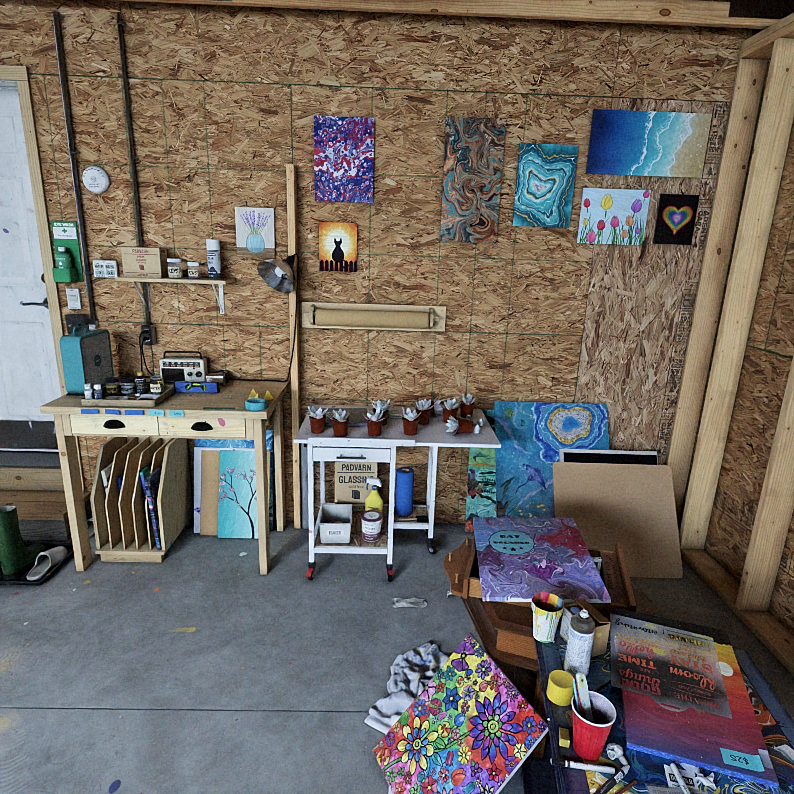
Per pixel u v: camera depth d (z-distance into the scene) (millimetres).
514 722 1591
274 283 2829
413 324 2904
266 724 1935
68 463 2620
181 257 2911
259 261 2923
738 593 2594
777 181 2577
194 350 3049
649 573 2891
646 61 2694
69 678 2108
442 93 2717
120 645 2286
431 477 2926
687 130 2765
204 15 2608
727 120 2774
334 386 3120
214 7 2599
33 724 1905
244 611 2521
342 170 2789
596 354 3095
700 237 2929
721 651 1495
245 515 3132
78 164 2777
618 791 1142
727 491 2916
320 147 2757
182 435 2587
